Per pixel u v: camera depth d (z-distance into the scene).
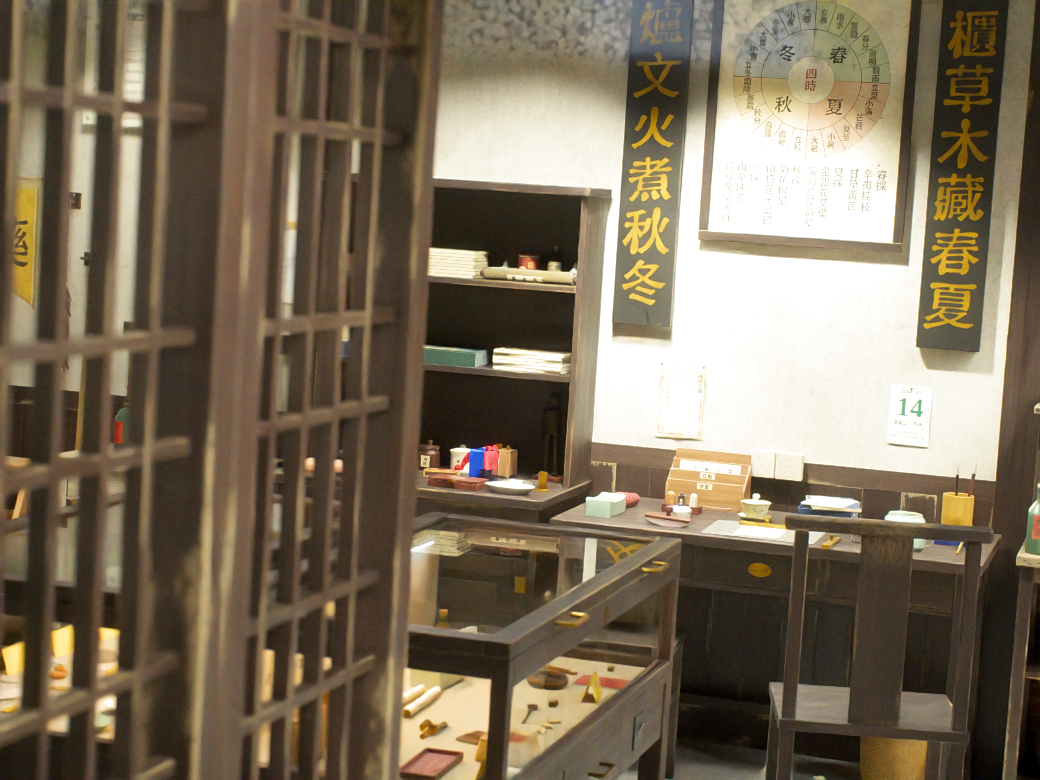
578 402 6.925
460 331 7.233
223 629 1.956
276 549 4.092
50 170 1.650
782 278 6.928
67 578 7.272
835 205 6.847
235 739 2.004
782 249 6.921
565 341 7.126
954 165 6.705
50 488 1.670
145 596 1.841
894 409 6.846
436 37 2.361
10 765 3.657
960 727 5.387
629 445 7.119
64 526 4.377
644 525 6.482
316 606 2.224
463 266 7.009
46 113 1.648
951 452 6.806
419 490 6.693
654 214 7.001
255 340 1.968
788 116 6.872
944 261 6.735
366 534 2.399
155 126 1.796
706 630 7.086
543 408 7.165
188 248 1.890
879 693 5.402
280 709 2.155
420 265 2.376
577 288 6.854
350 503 2.308
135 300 1.813
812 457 6.940
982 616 6.717
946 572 6.162
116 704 1.846
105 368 1.738
